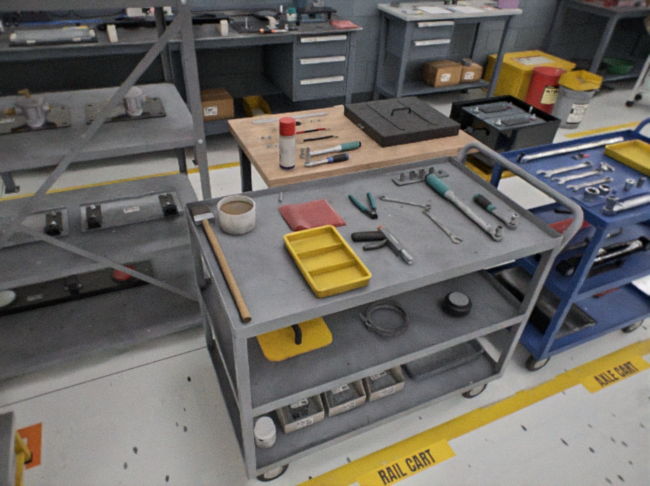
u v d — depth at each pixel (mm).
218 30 3199
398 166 1831
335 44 3498
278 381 1442
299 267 1336
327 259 1382
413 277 1343
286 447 1628
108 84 3722
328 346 1560
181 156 2291
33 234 1602
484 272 1873
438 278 1337
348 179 1764
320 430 1685
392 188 1739
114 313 2165
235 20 3498
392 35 4274
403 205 1648
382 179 1789
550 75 4431
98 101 1861
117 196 2136
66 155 1497
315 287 1239
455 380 1885
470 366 1945
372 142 2164
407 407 1777
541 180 1778
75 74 3587
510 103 2635
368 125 2195
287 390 1417
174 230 1950
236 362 1188
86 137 1491
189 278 2377
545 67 4582
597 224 1602
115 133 1640
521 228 1568
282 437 1657
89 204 2055
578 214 1497
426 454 1818
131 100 1759
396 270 1364
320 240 1454
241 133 2175
